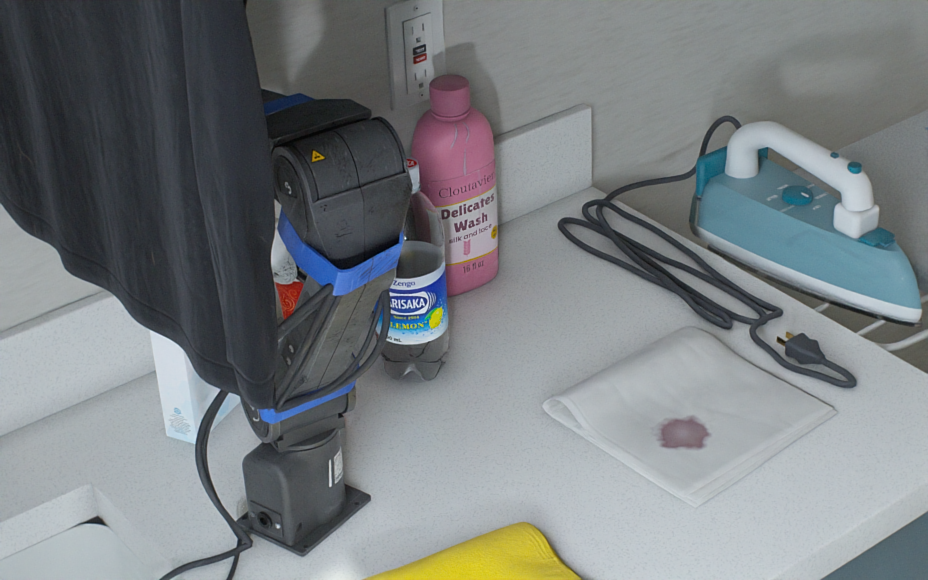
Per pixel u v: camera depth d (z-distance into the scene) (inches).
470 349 70.04
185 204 45.77
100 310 66.79
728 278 73.70
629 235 76.93
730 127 86.06
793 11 85.51
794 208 74.80
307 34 68.44
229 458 64.68
